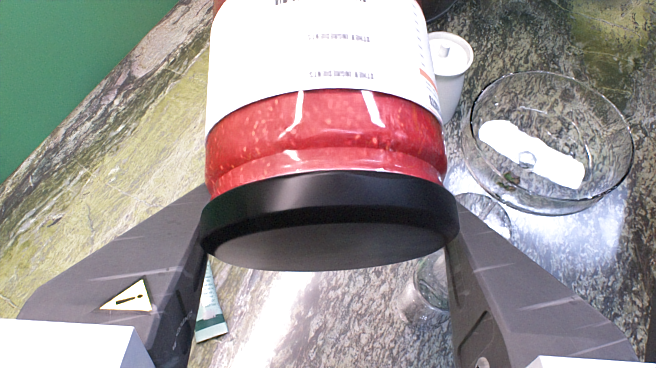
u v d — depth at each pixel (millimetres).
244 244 95
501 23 556
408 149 92
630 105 491
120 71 522
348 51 93
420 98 98
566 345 85
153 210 434
